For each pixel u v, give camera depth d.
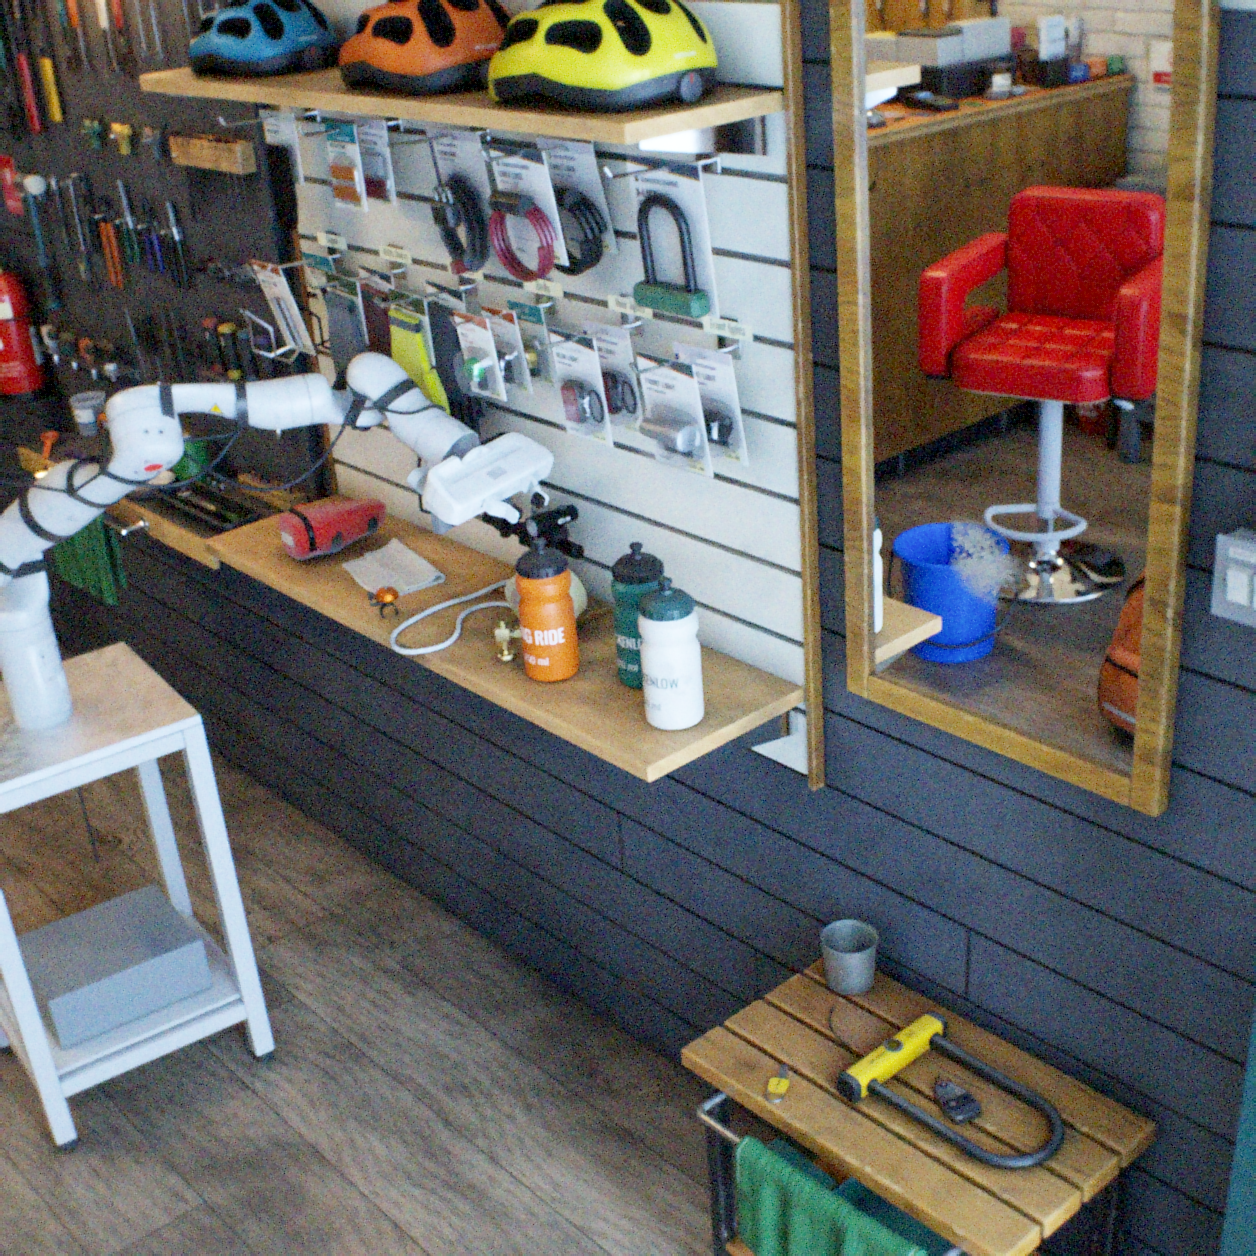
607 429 2.160
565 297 2.286
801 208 1.903
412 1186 2.608
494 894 3.094
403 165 2.458
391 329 2.409
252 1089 2.839
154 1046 2.757
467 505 2.205
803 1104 2.058
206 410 2.283
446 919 3.249
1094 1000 2.013
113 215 3.268
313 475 3.011
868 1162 1.960
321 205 2.670
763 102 1.838
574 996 3.001
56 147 3.364
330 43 2.365
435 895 3.284
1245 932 1.800
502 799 2.944
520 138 2.230
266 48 2.307
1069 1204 1.880
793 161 1.873
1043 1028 2.099
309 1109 2.785
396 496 2.813
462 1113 2.752
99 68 3.095
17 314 3.732
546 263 2.097
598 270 2.206
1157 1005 1.937
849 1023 2.189
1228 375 1.580
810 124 1.863
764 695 2.177
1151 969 1.925
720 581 2.244
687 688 2.085
